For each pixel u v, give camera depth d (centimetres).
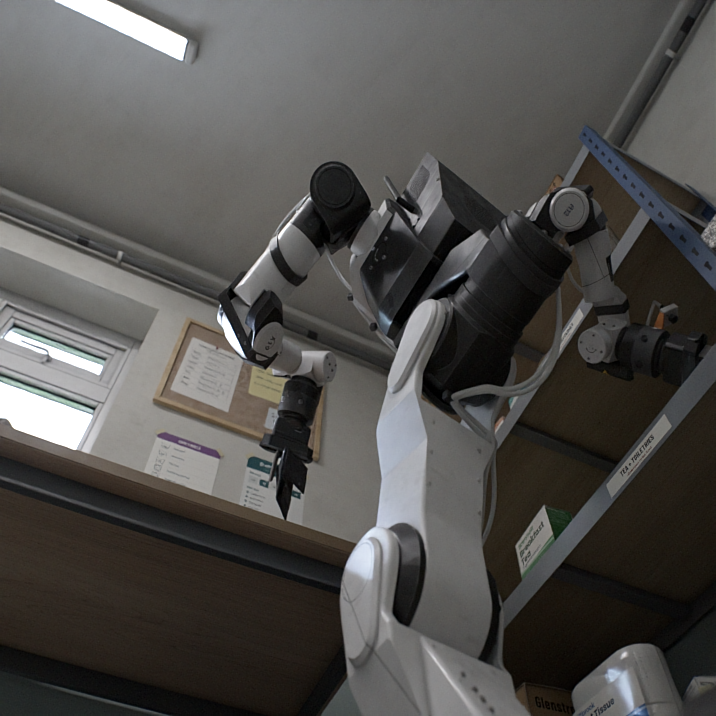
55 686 124.0
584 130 159.8
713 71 178.2
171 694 126.1
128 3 207.2
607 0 206.3
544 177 239.8
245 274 116.2
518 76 219.9
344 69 218.9
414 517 73.8
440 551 69.9
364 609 64.8
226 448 193.6
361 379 254.4
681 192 163.7
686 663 128.0
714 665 121.5
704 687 83.4
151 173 239.3
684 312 137.2
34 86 221.5
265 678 123.8
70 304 228.1
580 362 144.6
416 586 65.3
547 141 232.3
